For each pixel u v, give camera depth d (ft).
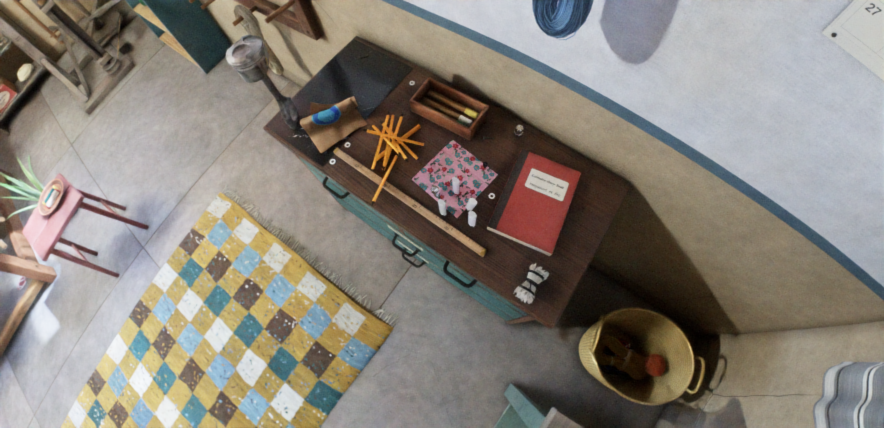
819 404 2.009
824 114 1.387
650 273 4.047
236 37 6.272
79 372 4.548
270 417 4.380
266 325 4.837
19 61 6.448
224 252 5.244
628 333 4.582
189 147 6.015
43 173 6.030
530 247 2.721
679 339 3.800
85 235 5.447
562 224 2.718
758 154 1.864
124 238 5.403
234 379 4.561
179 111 6.345
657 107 2.131
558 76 2.473
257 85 6.456
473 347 4.704
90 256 5.294
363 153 3.074
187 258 5.221
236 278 5.092
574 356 4.611
